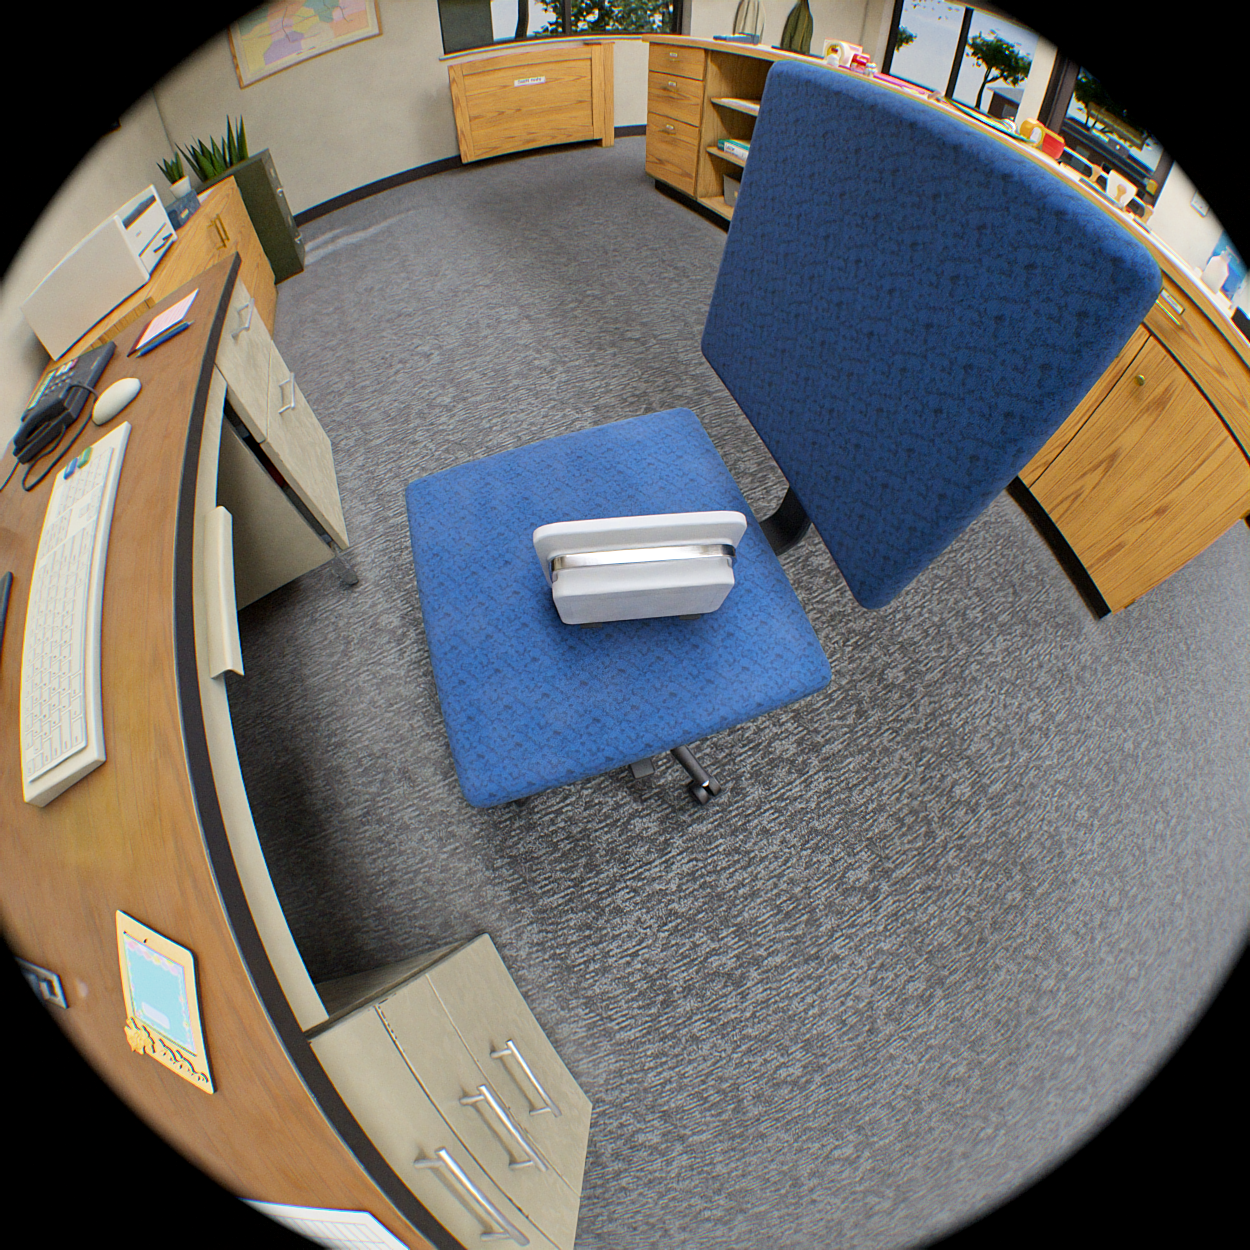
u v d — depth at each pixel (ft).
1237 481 1.637
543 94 6.713
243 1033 0.593
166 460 1.238
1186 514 2.235
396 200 7.422
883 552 1.361
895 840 2.975
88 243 1.440
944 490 1.078
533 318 5.165
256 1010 0.627
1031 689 3.400
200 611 1.206
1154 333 1.890
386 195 7.664
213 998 0.617
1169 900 2.369
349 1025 0.899
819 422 1.467
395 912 2.759
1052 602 3.743
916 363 1.026
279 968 0.811
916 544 1.232
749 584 2.074
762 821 3.068
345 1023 0.893
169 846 0.756
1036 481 3.723
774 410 1.675
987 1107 1.872
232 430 2.069
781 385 1.588
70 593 0.941
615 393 4.604
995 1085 1.969
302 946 2.576
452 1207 0.577
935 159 0.675
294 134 5.461
